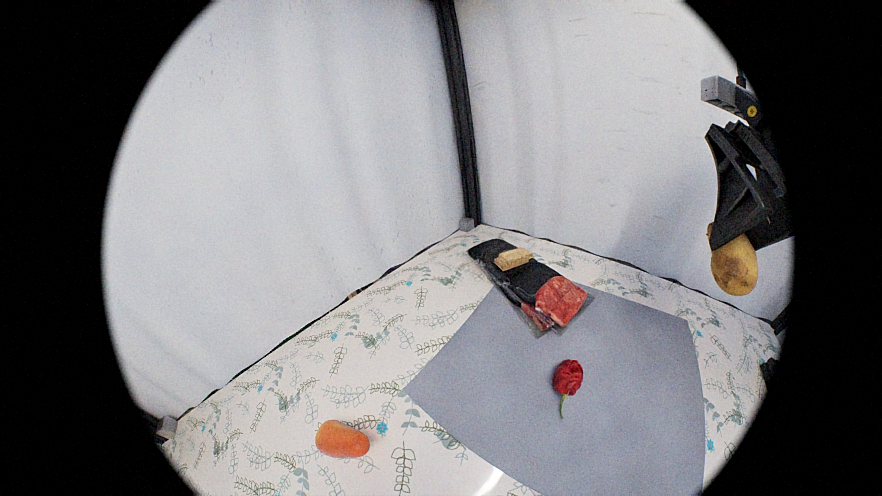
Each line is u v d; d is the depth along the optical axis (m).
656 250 0.236
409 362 0.228
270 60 0.102
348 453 0.091
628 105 0.162
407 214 0.428
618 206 0.274
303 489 0.063
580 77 0.193
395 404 0.175
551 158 0.341
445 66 0.330
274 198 0.202
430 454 0.122
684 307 0.162
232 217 0.158
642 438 0.067
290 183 0.219
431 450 0.126
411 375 0.210
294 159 0.212
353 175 0.303
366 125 0.274
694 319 0.135
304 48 0.124
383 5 0.151
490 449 0.118
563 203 0.370
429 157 0.407
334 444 0.097
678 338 0.130
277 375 0.195
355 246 0.349
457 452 0.122
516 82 0.283
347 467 0.101
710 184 0.103
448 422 0.151
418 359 0.231
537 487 0.073
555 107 0.267
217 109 0.080
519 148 0.385
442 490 0.087
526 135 0.347
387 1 0.148
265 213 0.198
